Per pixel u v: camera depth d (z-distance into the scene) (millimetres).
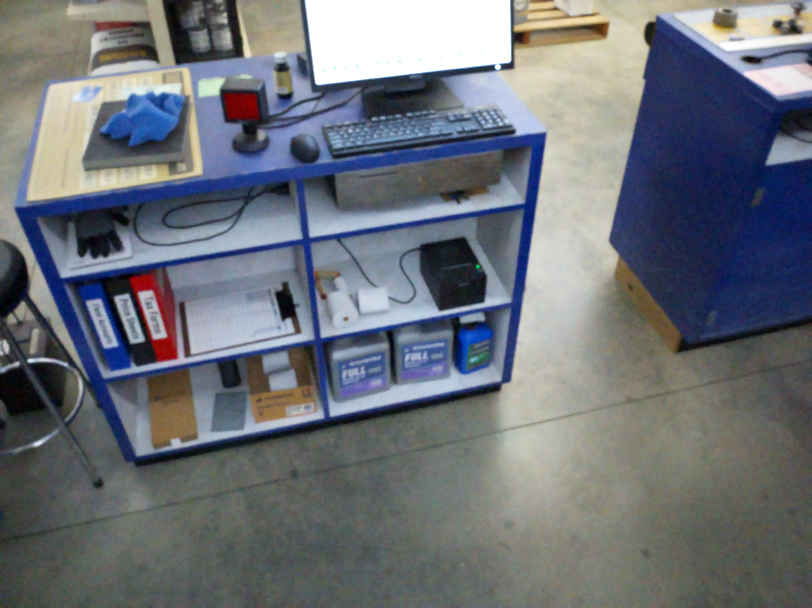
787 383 2438
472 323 2186
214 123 1734
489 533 2024
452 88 1872
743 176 2014
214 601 1876
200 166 1582
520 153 1800
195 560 1962
